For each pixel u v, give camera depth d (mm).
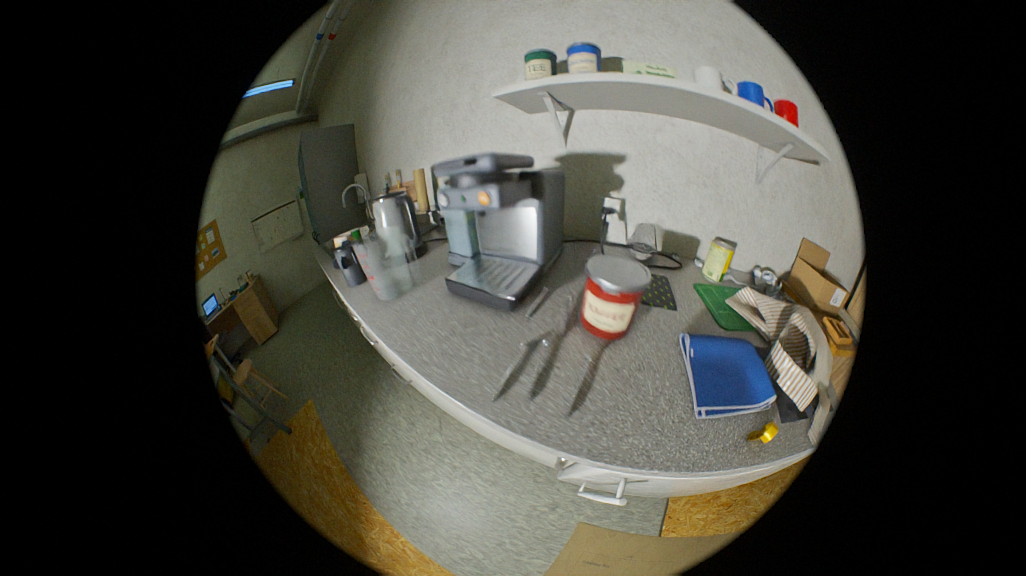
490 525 347
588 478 240
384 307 343
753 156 261
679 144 382
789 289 272
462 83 528
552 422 171
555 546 253
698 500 251
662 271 445
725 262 346
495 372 232
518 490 517
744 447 71
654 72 229
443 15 324
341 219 1103
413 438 686
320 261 617
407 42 439
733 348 187
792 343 133
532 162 316
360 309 332
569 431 160
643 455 121
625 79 231
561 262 501
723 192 373
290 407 471
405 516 287
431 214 948
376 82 635
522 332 296
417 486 455
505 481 556
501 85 493
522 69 437
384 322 304
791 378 80
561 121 495
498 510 420
